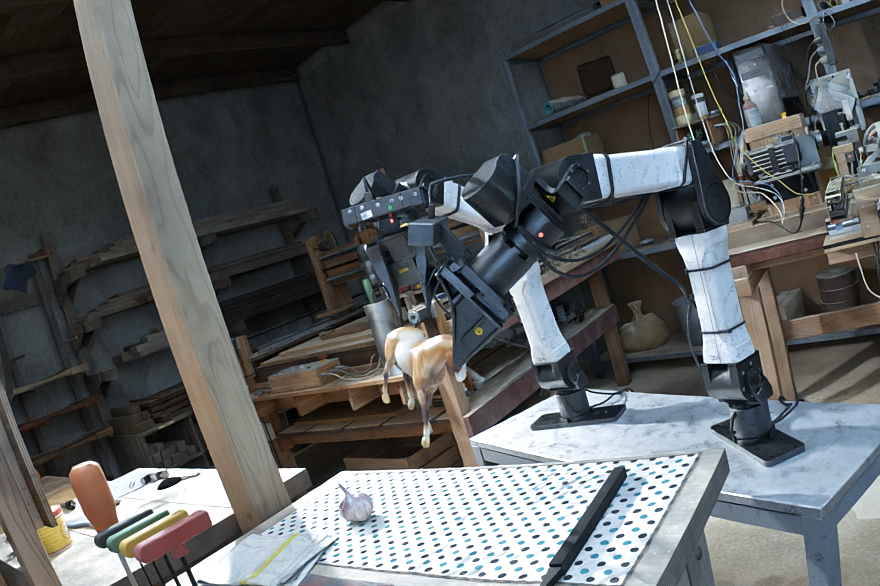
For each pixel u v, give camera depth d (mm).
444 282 786
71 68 3634
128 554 620
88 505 714
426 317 2531
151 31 4000
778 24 2949
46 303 4062
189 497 1388
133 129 1092
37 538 936
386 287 1026
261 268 5641
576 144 3999
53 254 4180
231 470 1149
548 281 3038
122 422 4067
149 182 1102
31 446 3842
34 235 4130
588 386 4238
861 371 2846
